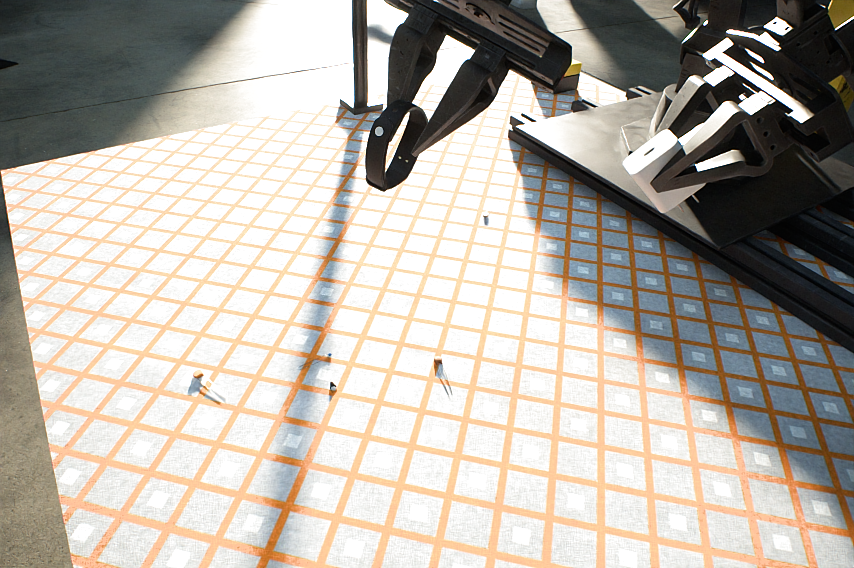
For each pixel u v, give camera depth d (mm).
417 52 426
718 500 499
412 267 735
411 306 679
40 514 1272
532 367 612
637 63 3785
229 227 788
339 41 3885
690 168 434
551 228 816
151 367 591
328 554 451
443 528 471
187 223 792
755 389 599
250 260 734
